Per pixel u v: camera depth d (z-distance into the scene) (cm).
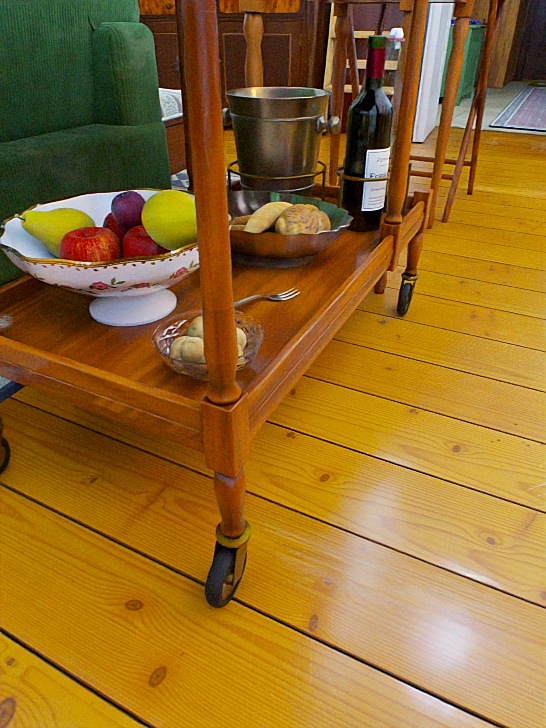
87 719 46.7
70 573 59.4
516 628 54.0
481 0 502.8
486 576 59.2
